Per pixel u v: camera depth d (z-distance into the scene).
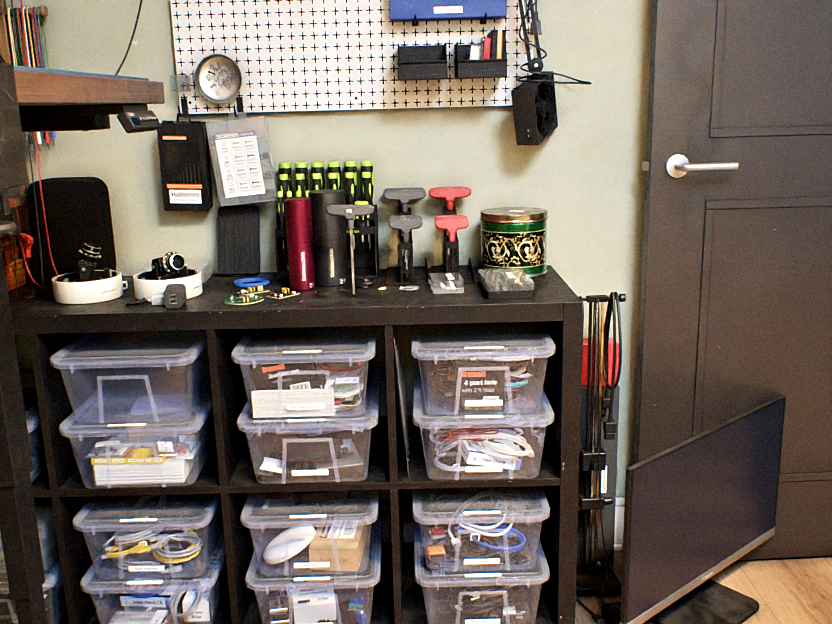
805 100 1.881
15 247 1.959
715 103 1.869
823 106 1.886
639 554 1.720
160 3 1.920
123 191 2.021
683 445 1.763
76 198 1.900
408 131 1.988
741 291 1.979
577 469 1.750
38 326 1.677
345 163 1.964
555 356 1.777
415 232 2.045
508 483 1.760
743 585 2.053
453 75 1.936
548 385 1.883
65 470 1.804
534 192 2.022
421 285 1.853
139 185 2.018
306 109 1.954
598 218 2.037
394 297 1.746
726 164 1.849
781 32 1.843
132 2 1.919
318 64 1.930
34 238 1.923
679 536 1.813
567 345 1.686
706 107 1.874
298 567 1.799
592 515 2.042
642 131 1.988
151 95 1.451
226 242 1.997
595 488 2.099
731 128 1.884
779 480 2.096
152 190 2.021
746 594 2.016
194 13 1.904
